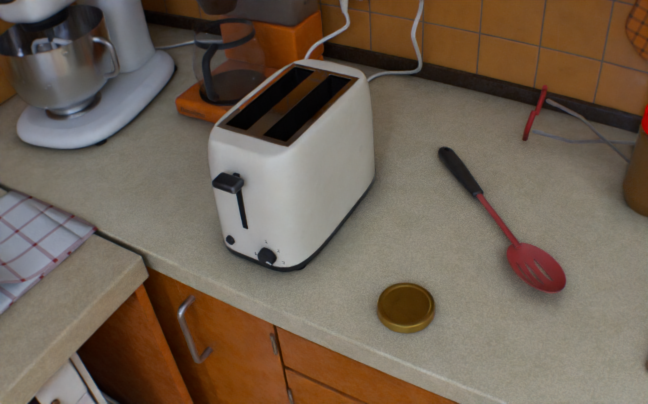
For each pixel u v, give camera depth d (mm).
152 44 1212
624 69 941
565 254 790
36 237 858
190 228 870
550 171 920
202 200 915
